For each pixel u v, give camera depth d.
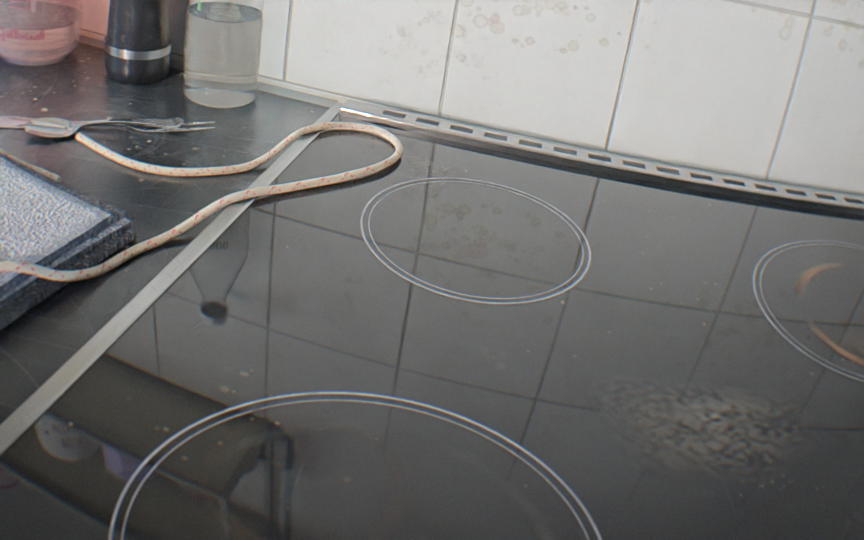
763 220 0.505
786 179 0.584
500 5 0.615
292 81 0.674
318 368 0.306
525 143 0.588
